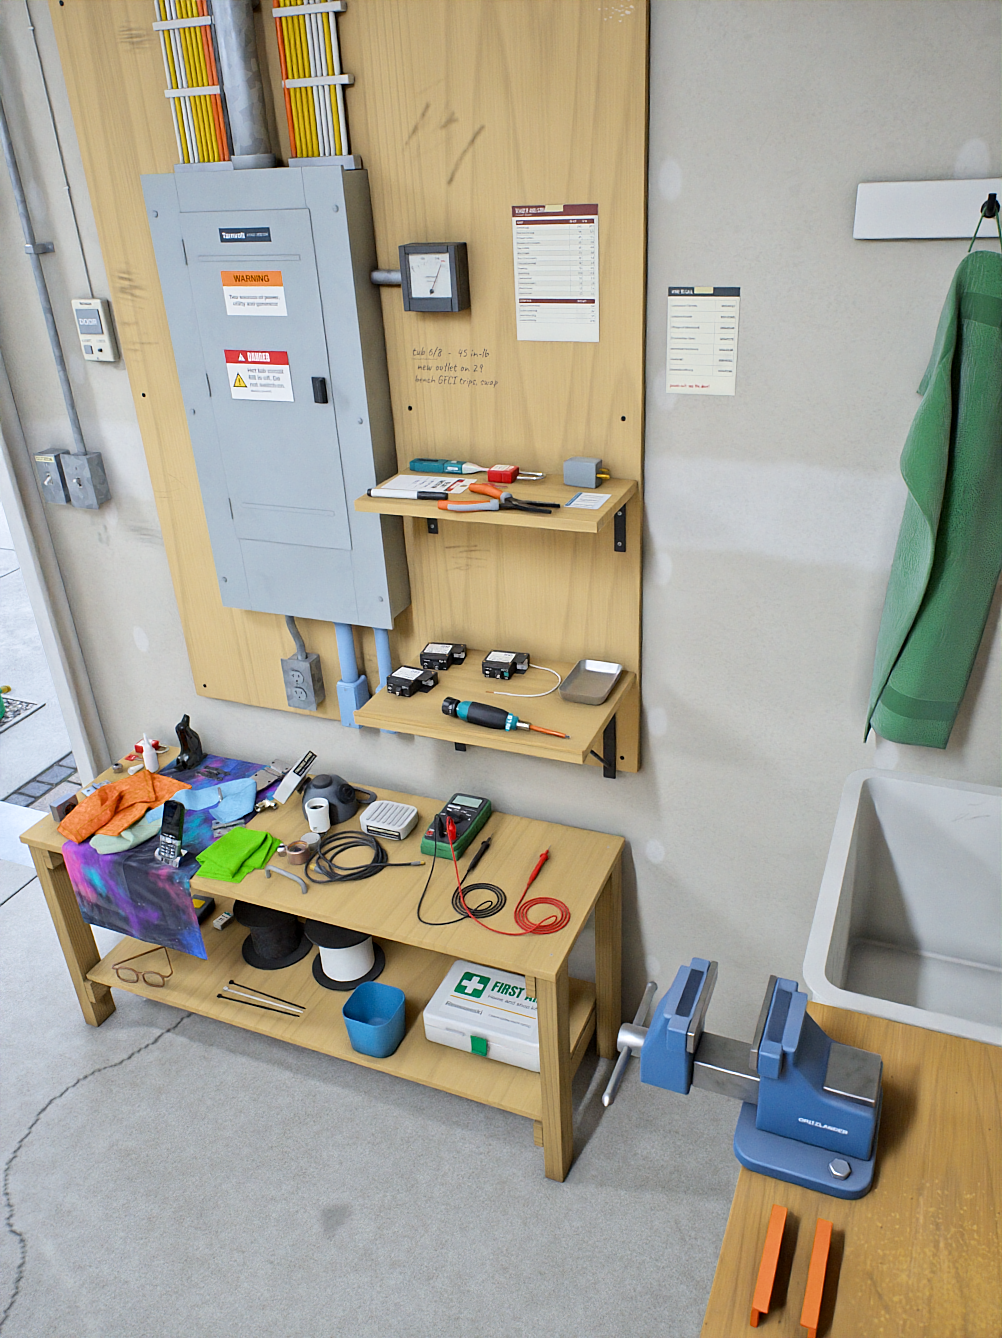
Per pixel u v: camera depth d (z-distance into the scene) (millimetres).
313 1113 2188
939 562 1512
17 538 2268
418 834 2114
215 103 1700
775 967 2105
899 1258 916
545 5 1464
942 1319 868
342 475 1832
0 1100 2261
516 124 1551
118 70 1760
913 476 1427
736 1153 1007
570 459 1705
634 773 2024
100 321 2003
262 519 1945
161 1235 1960
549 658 1958
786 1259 920
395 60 1577
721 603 1791
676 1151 2063
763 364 1586
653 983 1148
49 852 2188
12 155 1907
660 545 1786
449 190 1634
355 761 2302
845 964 1752
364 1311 1814
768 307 1547
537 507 1594
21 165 1941
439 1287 1844
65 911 2282
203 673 2337
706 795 1982
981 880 1673
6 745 3627
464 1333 1772
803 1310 854
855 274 1482
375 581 1911
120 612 2379
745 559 1738
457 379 1774
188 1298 1850
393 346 1793
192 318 1808
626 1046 1073
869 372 1533
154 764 2369
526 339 1694
